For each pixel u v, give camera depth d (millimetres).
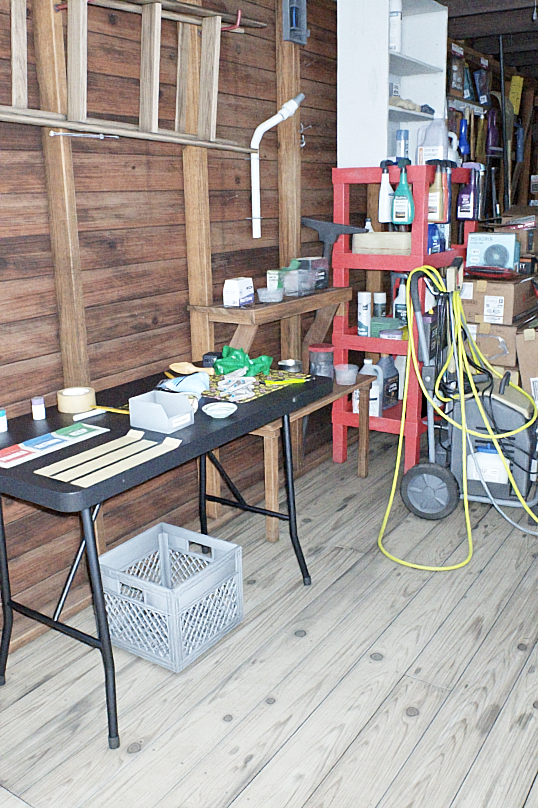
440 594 2493
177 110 2457
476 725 1863
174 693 2017
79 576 2525
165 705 1968
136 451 1759
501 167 5828
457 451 3031
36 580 2367
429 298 3674
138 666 2138
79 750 1804
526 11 4196
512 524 2891
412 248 3242
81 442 1834
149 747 1814
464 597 2469
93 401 2125
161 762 1763
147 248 2589
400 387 3974
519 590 2502
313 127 3399
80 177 2290
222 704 1970
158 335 2703
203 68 2422
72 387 2332
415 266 3251
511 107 5437
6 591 1985
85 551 2504
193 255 2754
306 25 3017
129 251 2516
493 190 5337
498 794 1638
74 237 2192
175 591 2022
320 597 2494
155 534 2412
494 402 2914
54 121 1918
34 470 1649
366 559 2748
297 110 3106
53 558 2417
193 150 2638
